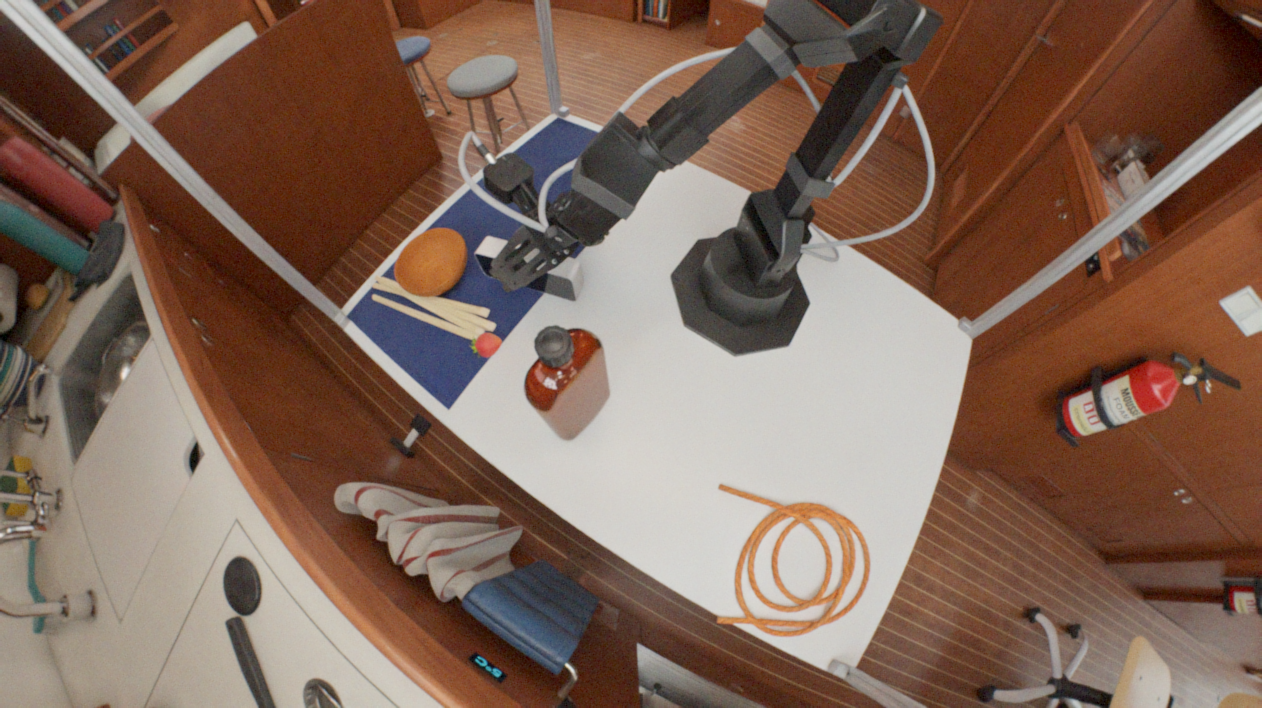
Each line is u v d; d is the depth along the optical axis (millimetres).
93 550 254
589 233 374
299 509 347
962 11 1159
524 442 505
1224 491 484
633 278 603
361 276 1485
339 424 814
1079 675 878
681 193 675
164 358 382
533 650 398
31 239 310
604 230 367
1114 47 506
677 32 2355
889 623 1052
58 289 406
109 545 264
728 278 512
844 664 389
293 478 420
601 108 1924
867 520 477
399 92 1319
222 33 1344
